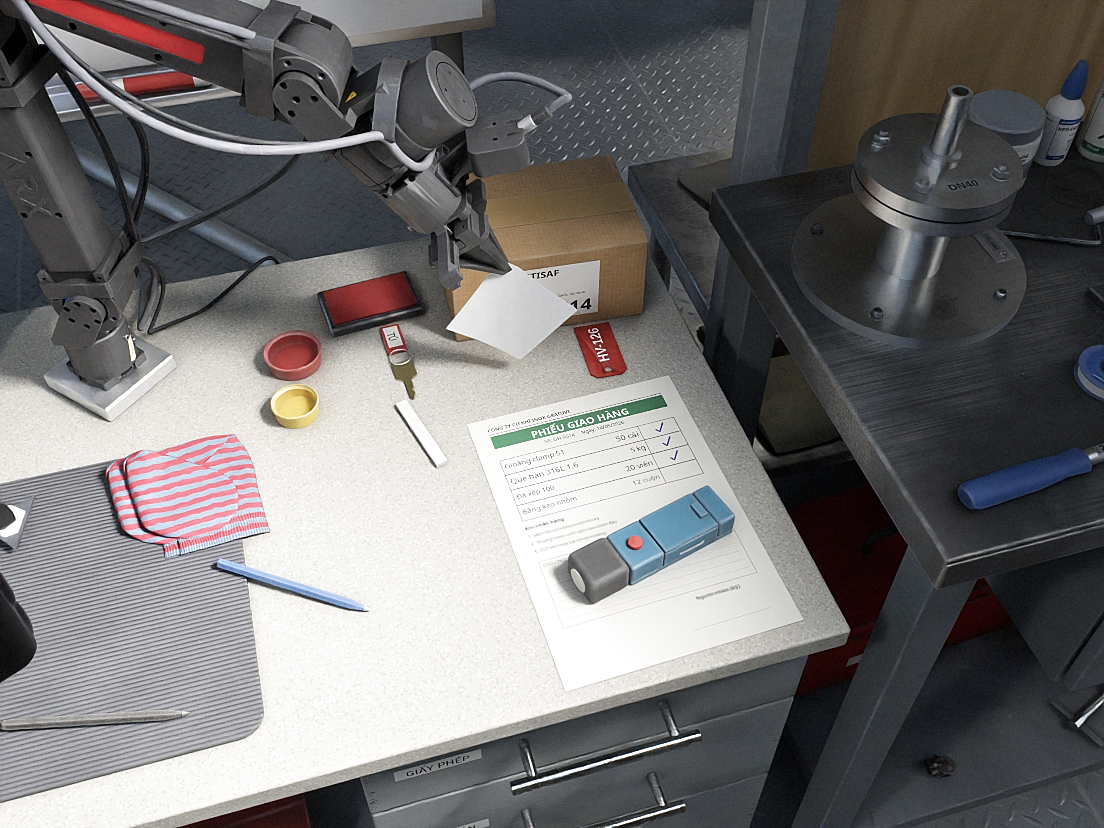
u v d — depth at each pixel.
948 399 0.945
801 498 1.952
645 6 3.101
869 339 0.993
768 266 1.059
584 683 0.886
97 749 0.845
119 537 0.975
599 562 0.928
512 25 3.030
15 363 1.123
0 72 0.824
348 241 2.417
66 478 1.019
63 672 0.888
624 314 1.167
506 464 1.036
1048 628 1.214
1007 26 1.210
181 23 0.766
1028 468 0.872
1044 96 1.302
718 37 2.991
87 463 1.037
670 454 1.045
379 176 0.876
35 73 0.853
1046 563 1.192
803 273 1.034
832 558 1.472
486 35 2.995
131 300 1.186
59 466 1.034
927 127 0.994
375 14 1.128
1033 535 0.851
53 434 1.060
